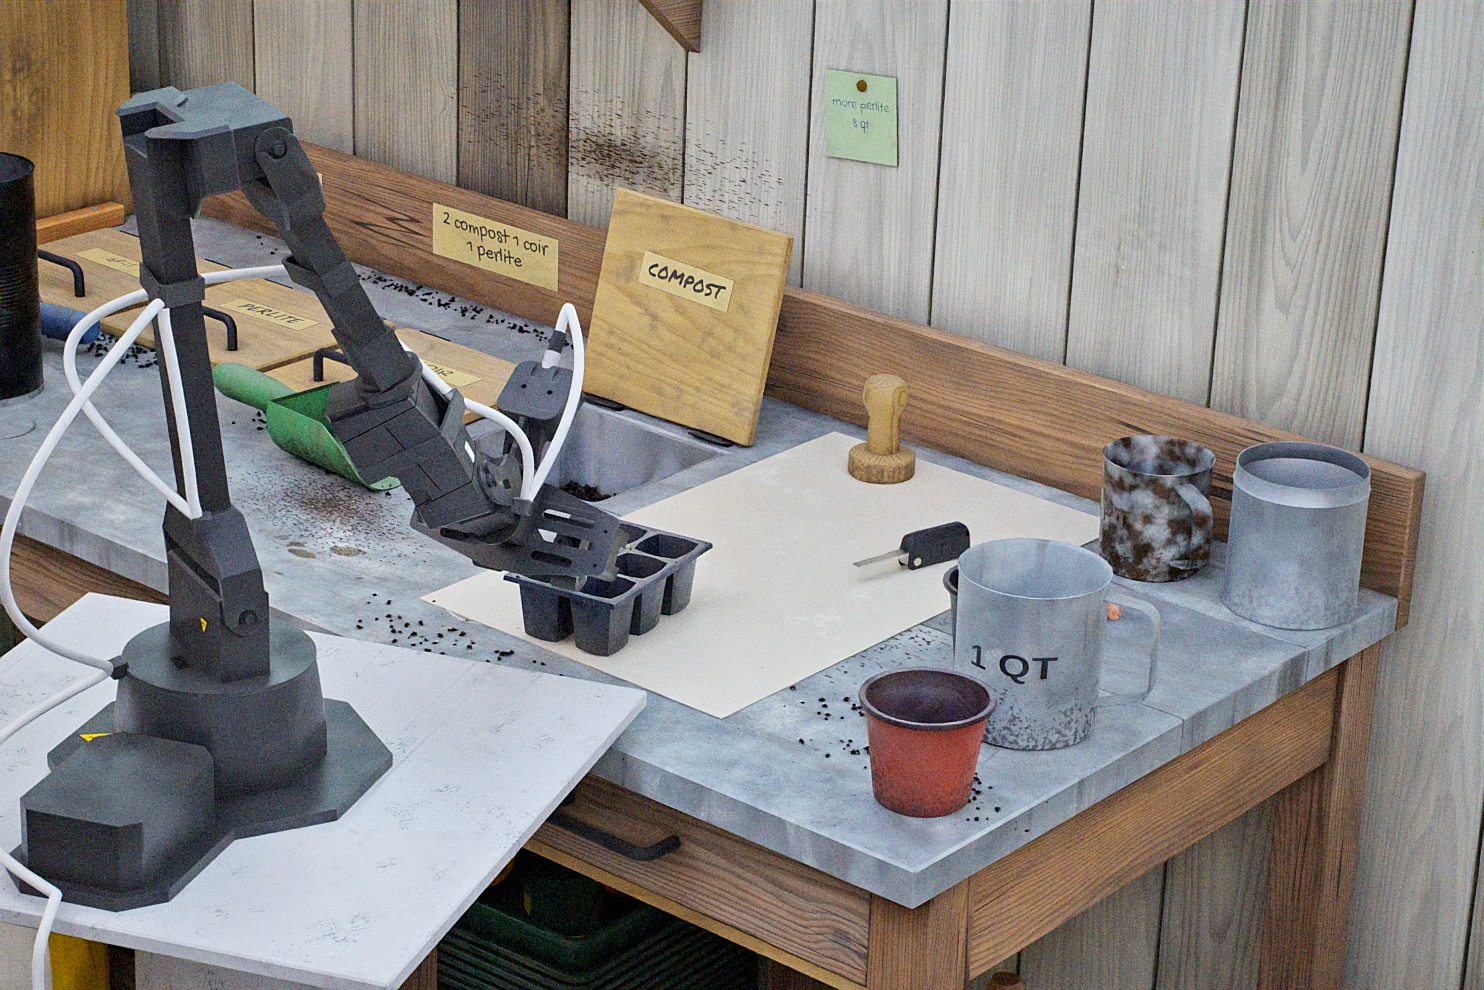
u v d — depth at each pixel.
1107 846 2.385
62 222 3.291
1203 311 2.693
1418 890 2.712
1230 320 2.679
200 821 2.090
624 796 2.379
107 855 2.018
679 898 2.371
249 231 3.348
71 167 3.308
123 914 2.018
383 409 2.155
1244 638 2.518
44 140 3.273
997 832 2.228
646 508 2.708
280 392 2.793
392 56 3.217
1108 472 2.600
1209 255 2.675
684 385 2.875
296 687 2.147
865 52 2.844
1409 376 2.587
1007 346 2.831
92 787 2.053
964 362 2.813
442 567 2.587
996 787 2.274
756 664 2.439
